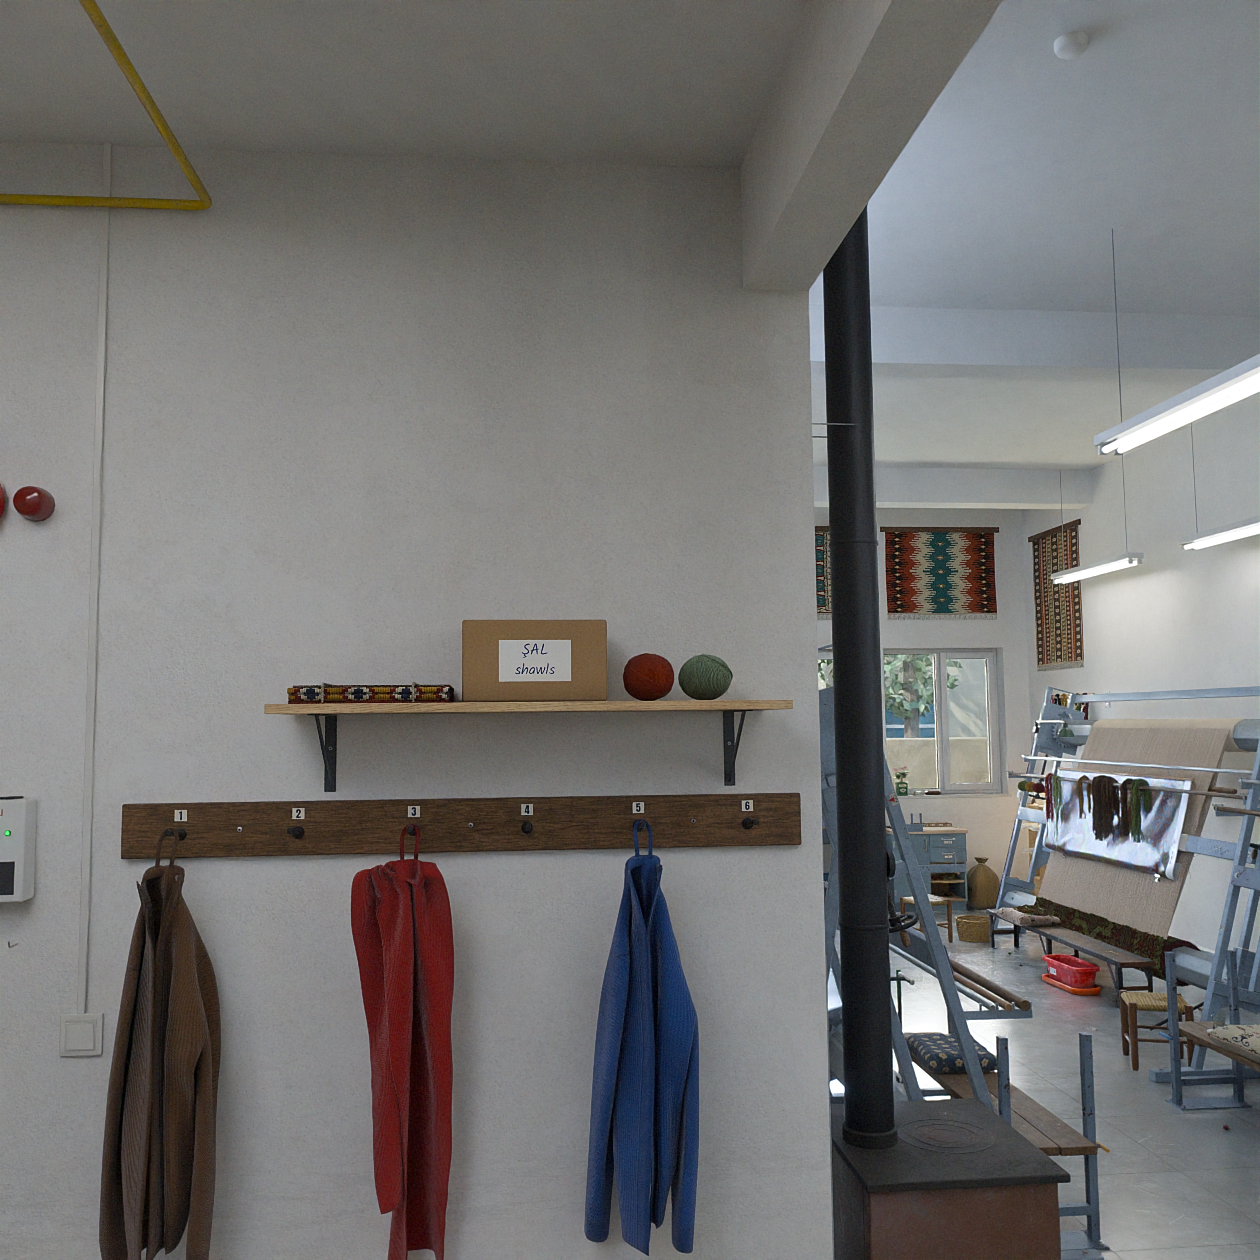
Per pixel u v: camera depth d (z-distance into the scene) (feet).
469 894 7.677
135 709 7.573
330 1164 7.444
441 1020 7.214
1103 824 25.529
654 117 7.592
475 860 7.700
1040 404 25.268
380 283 7.979
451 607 7.831
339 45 6.751
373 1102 7.168
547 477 7.973
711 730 7.930
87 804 7.455
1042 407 25.514
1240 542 25.402
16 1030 7.331
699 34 6.680
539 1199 7.550
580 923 7.731
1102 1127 15.868
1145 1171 14.317
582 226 8.155
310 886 7.583
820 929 7.883
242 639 7.679
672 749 7.893
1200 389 13.763
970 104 12.894
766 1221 7.678
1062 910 26.834
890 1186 8.134
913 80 5.562
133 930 7.452
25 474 7.636
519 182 8.138
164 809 7.473
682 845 7.777
